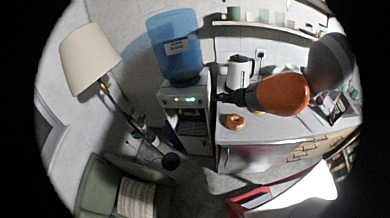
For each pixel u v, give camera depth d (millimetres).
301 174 336
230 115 518
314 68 151
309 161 836
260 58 682
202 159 1256
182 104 634
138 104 1331
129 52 794
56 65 298
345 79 74
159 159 1316
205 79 650
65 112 446
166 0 475
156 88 1084
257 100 283
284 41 533
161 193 678
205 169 1159
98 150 777
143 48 765
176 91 605
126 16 540
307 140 468
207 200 890
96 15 460
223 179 1038
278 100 218
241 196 723
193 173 1141
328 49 88
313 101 497
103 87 436
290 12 361
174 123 851
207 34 647
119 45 736
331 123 324
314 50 130
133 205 497
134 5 479
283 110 217
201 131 856
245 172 969
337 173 402
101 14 470
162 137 1568
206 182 1044
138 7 497
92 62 267
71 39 158
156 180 644
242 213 231
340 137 406
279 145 450
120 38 685
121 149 1120
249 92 308
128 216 437
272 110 251
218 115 567
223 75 847
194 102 608
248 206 571
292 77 185
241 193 879
